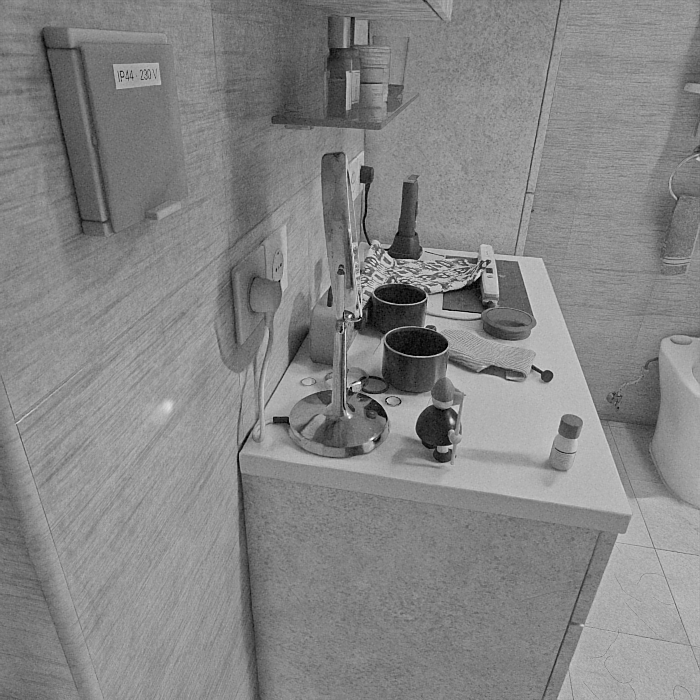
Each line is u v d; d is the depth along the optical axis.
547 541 0.605
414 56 1.123
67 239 0.306
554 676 0.711
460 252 1.275
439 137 1.186
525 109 1.130
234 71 0.499
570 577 0.623
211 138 0.469
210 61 0.450
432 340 0.782
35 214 0.280
